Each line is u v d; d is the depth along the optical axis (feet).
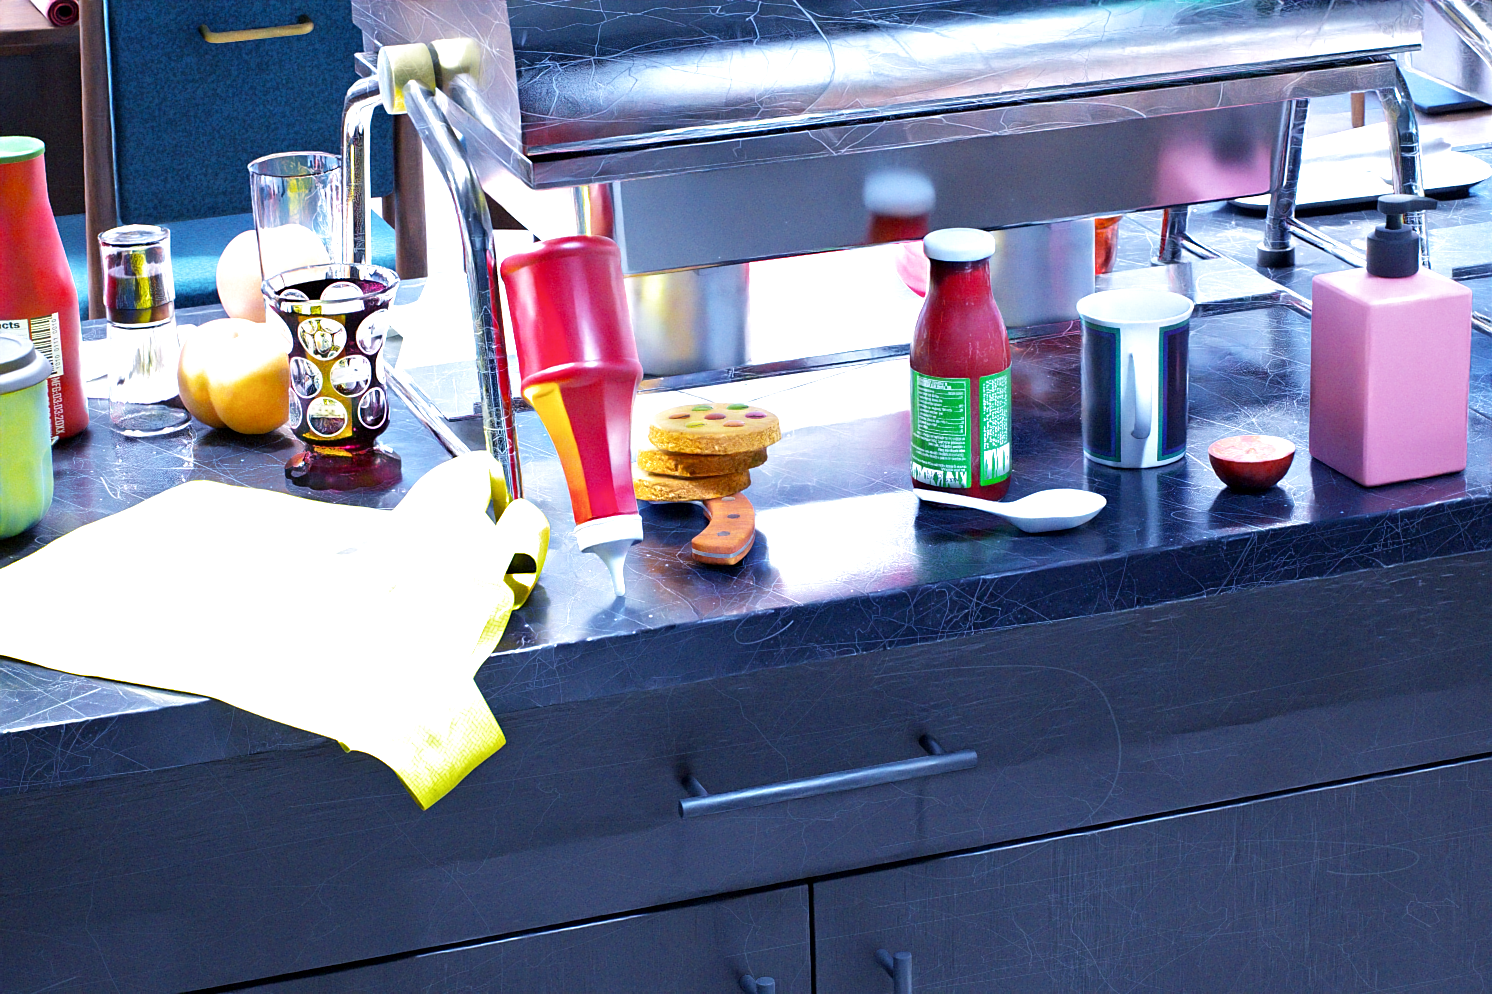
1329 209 10.123
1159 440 8.158
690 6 7.501
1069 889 8.095
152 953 7.403
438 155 7.737
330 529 7.928
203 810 7.345
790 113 7.601
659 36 7.481
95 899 7.325
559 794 7.601
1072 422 8.490
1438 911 8.452
